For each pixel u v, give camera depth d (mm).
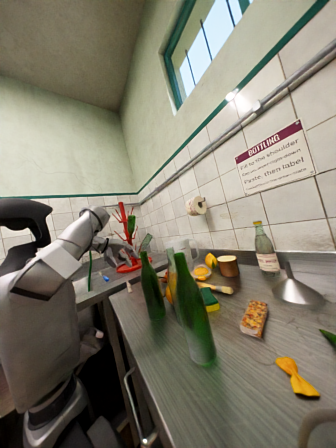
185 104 751
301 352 220
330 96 349
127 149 1574
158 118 977
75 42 972
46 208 348
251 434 152
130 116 1351
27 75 1085
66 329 294
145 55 970
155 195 1210
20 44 922
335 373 186
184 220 935
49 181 1103
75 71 1131
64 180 1165
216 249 729
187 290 506
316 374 189
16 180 990
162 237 1244
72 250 276
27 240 964
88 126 1369
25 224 331
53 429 266
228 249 670
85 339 647
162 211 1159
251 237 580
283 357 215
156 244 1378
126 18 919
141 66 1036
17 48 936
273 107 445
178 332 320
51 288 240
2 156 970
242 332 281
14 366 228
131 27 964
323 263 404
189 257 690
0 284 241
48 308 274
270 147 466
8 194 953
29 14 817
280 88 401
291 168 432
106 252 467
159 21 799
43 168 1095
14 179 985
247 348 246
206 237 794
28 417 293
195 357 252
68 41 960
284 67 408
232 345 258
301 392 172
